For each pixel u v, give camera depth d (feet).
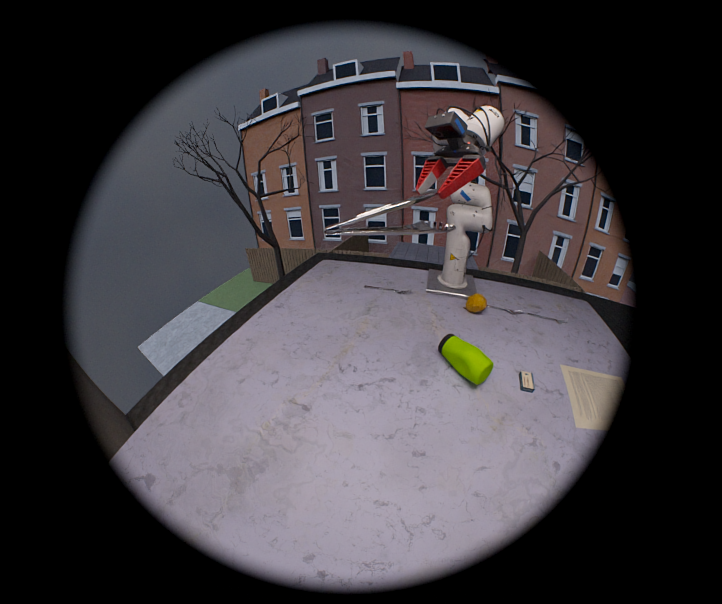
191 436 1.055
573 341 1.500
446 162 1.121
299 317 2.240
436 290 2.468
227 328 7.039
